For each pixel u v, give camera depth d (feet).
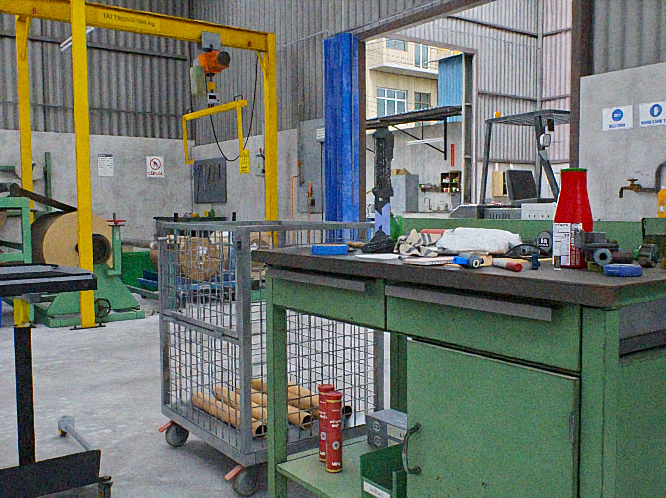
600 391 3.758
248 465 7.222
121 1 29.905
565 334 3.918
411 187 57.384
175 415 8.696
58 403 11.036
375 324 5.335
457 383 4.583
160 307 8.951
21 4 19.682
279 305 6.518
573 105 15.307
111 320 18.901
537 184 29.944
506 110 45.578
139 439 9.299
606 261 4.227
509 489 4.257
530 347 4.124
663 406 4.431
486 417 4.386
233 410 8.133
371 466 5.966
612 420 3.806
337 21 22.761
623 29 14.597
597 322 3.754
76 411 10.596
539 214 6.284
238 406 8.545
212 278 22.194
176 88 31.711
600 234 4.306
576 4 15.131
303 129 24.180
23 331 7.292
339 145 21.398
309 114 24.506
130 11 21.570
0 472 6.918
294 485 7.733
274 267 6.560
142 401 11.120
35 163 26.650
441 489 4.756
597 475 3.796
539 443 4.054
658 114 13.726
